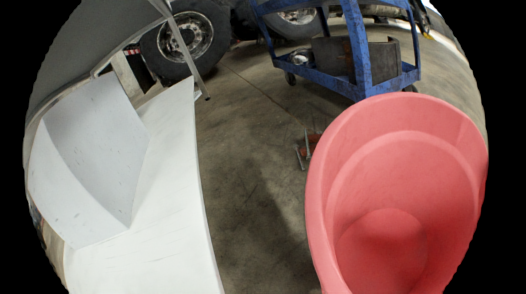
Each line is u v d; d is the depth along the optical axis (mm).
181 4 1216
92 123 260
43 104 295
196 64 1673
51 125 125
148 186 348
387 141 237
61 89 481
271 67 1505
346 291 75
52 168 141
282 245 402
